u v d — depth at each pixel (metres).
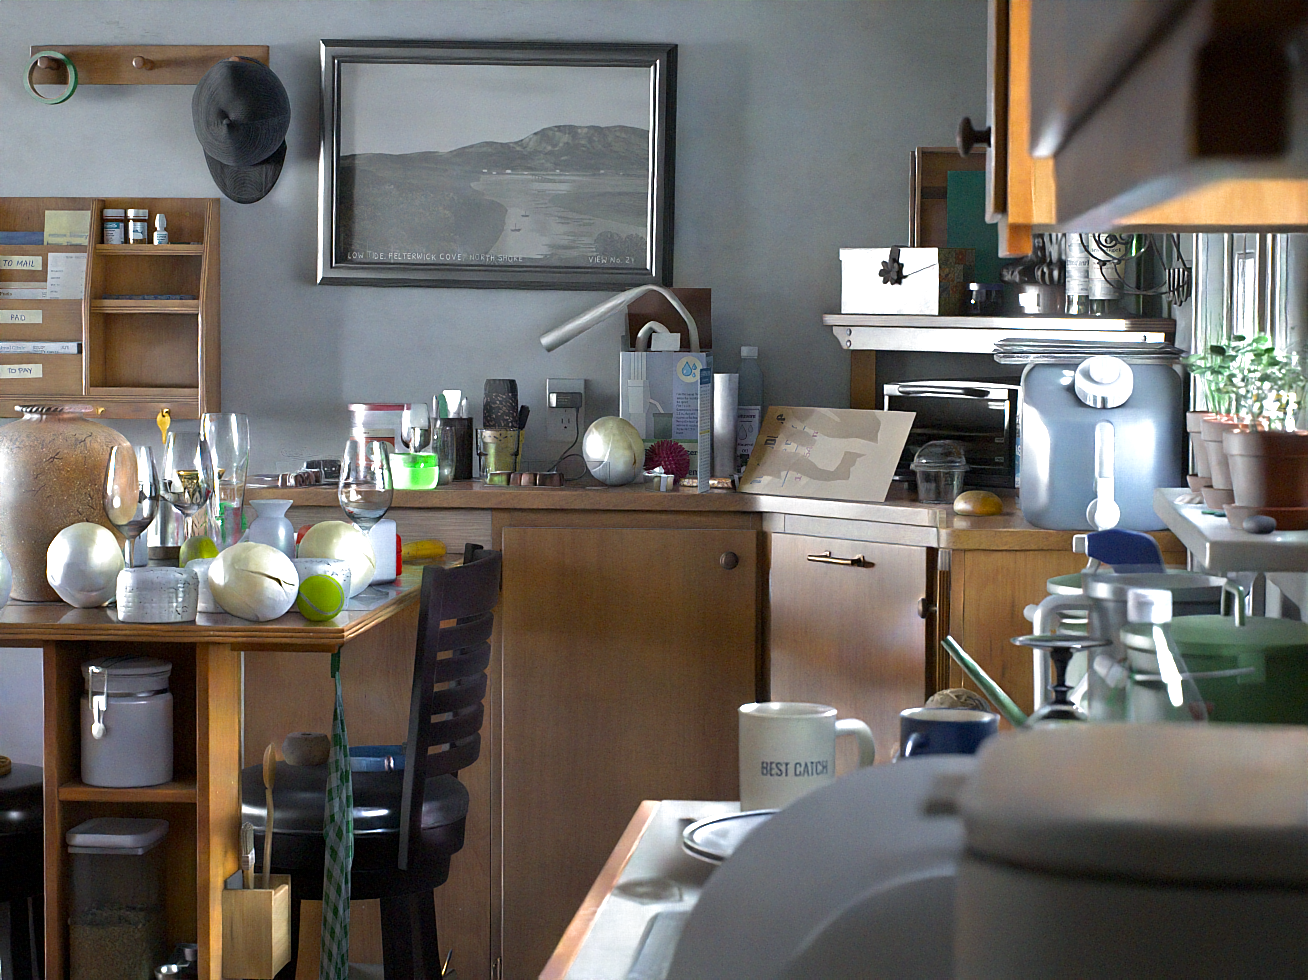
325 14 5.639
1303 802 0.807
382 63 5.575
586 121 5.559
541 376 5.646
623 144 5.556
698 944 1.322
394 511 5.328
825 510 5.119
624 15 5.590
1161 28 0.671
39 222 5.706
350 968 5.342
